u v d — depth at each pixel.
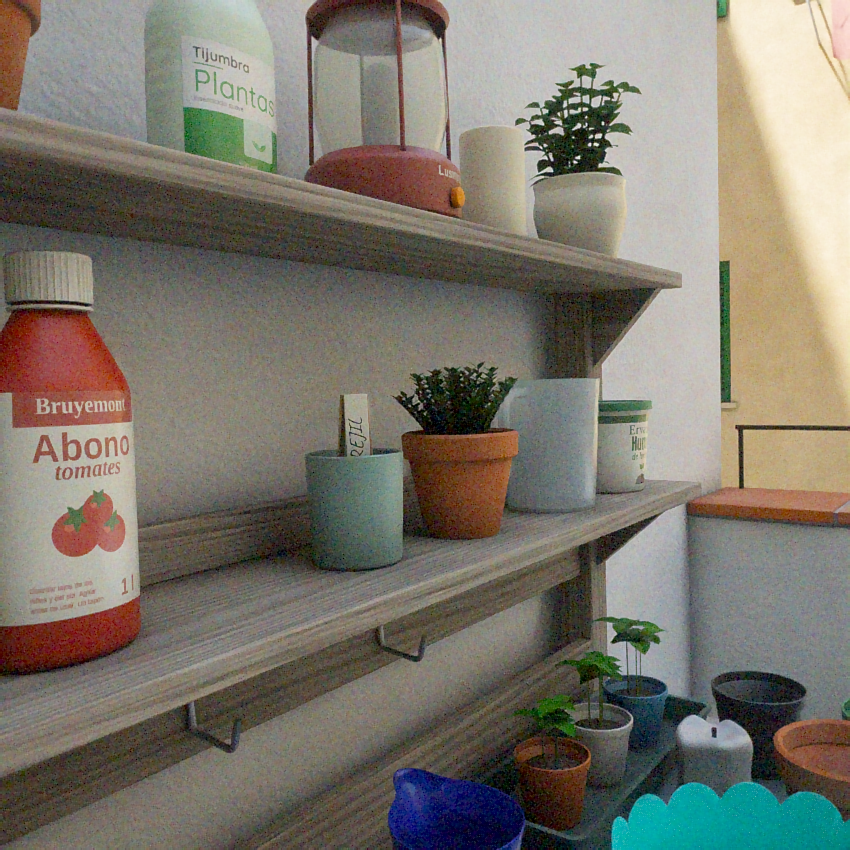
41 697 0.359
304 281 0.708
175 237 0.550
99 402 0.405
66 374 0.394
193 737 0.564
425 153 0.592
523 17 1.003
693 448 1.508
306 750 0.714
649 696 0.940
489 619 0.951
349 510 0.572
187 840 0.614
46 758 0.336
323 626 0.465
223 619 0.469
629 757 0.901
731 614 1.454
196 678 0.395
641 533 1.313
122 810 0.571
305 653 0.454
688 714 0.974
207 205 0.455
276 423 0.683
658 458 1.370
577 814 0.765
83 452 0.398
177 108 0.466
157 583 0.560
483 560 0.601
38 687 0.371
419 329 0.839
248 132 0.493
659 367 1.370
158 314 0.591
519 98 0.996
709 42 1.562
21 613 0.384
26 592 0.384
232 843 0.649
